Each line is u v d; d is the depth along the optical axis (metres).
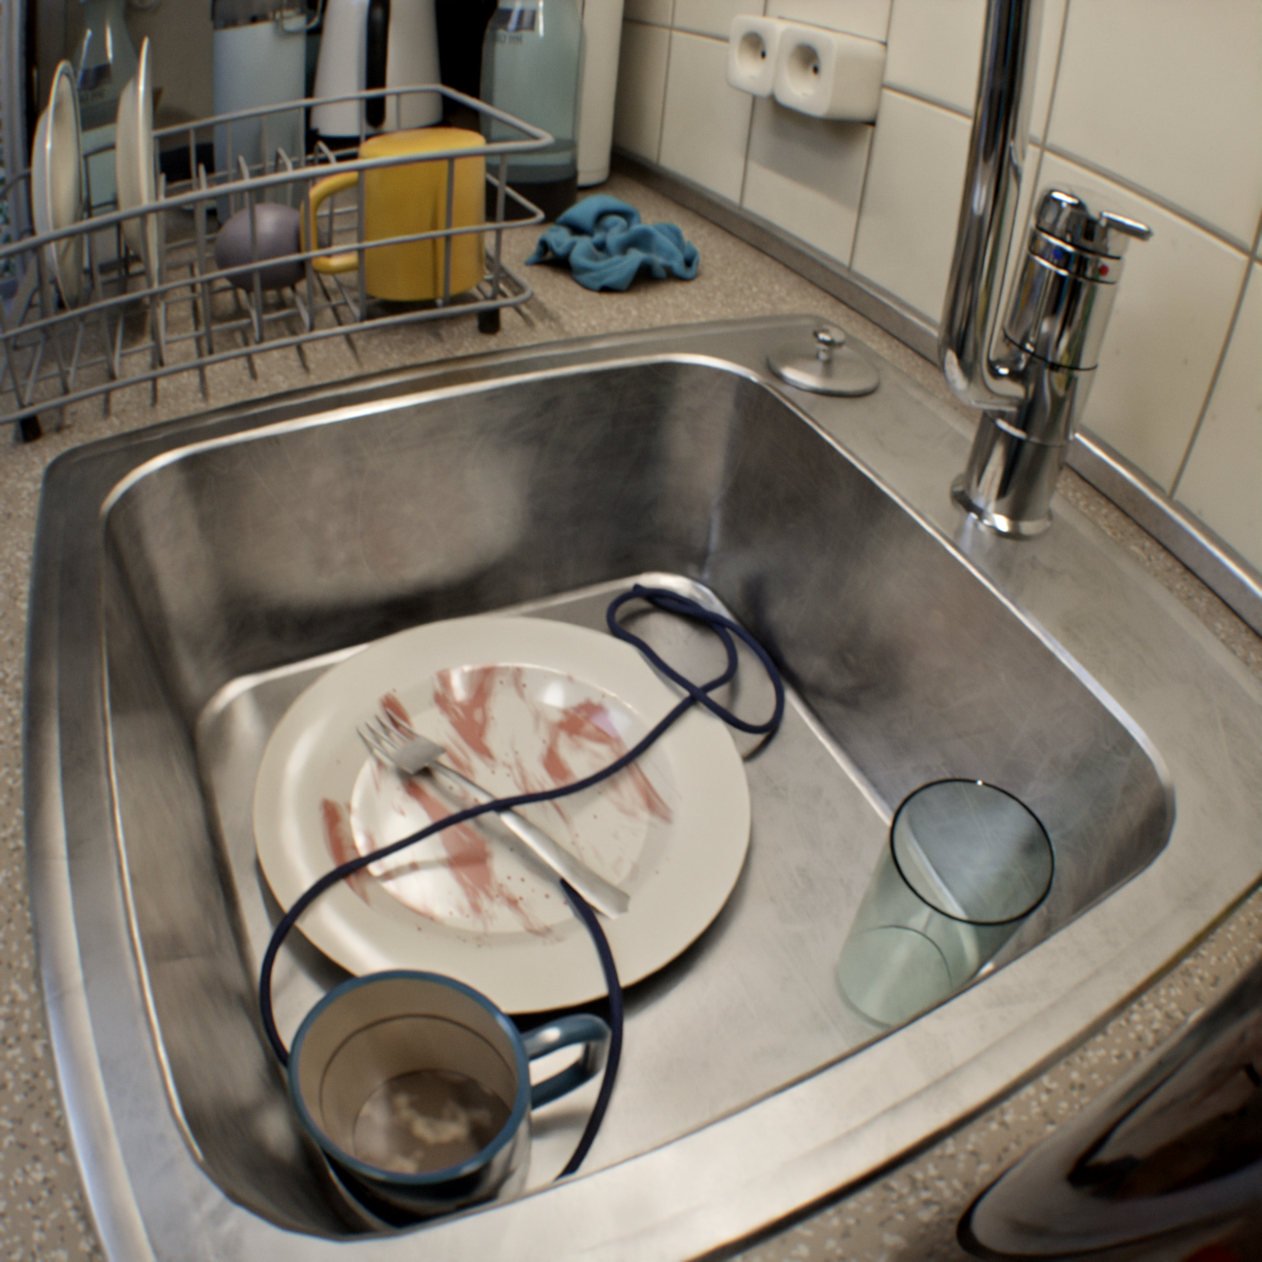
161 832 0.323
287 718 0.478
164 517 0.437
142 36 1.028
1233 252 0.351
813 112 0.547
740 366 0.533
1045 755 0.384
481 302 0.524
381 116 0.820
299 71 0.603
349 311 0.566
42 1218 0.159
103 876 0.248
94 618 0.333
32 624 0.324
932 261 0.555
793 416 0.505
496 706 0.520
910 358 0.577
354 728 0.485
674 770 0.483
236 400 0.473
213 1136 0.214
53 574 0.349
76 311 0.397
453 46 1.018
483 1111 0.345
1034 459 0.400
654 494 0.588
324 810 0.443
